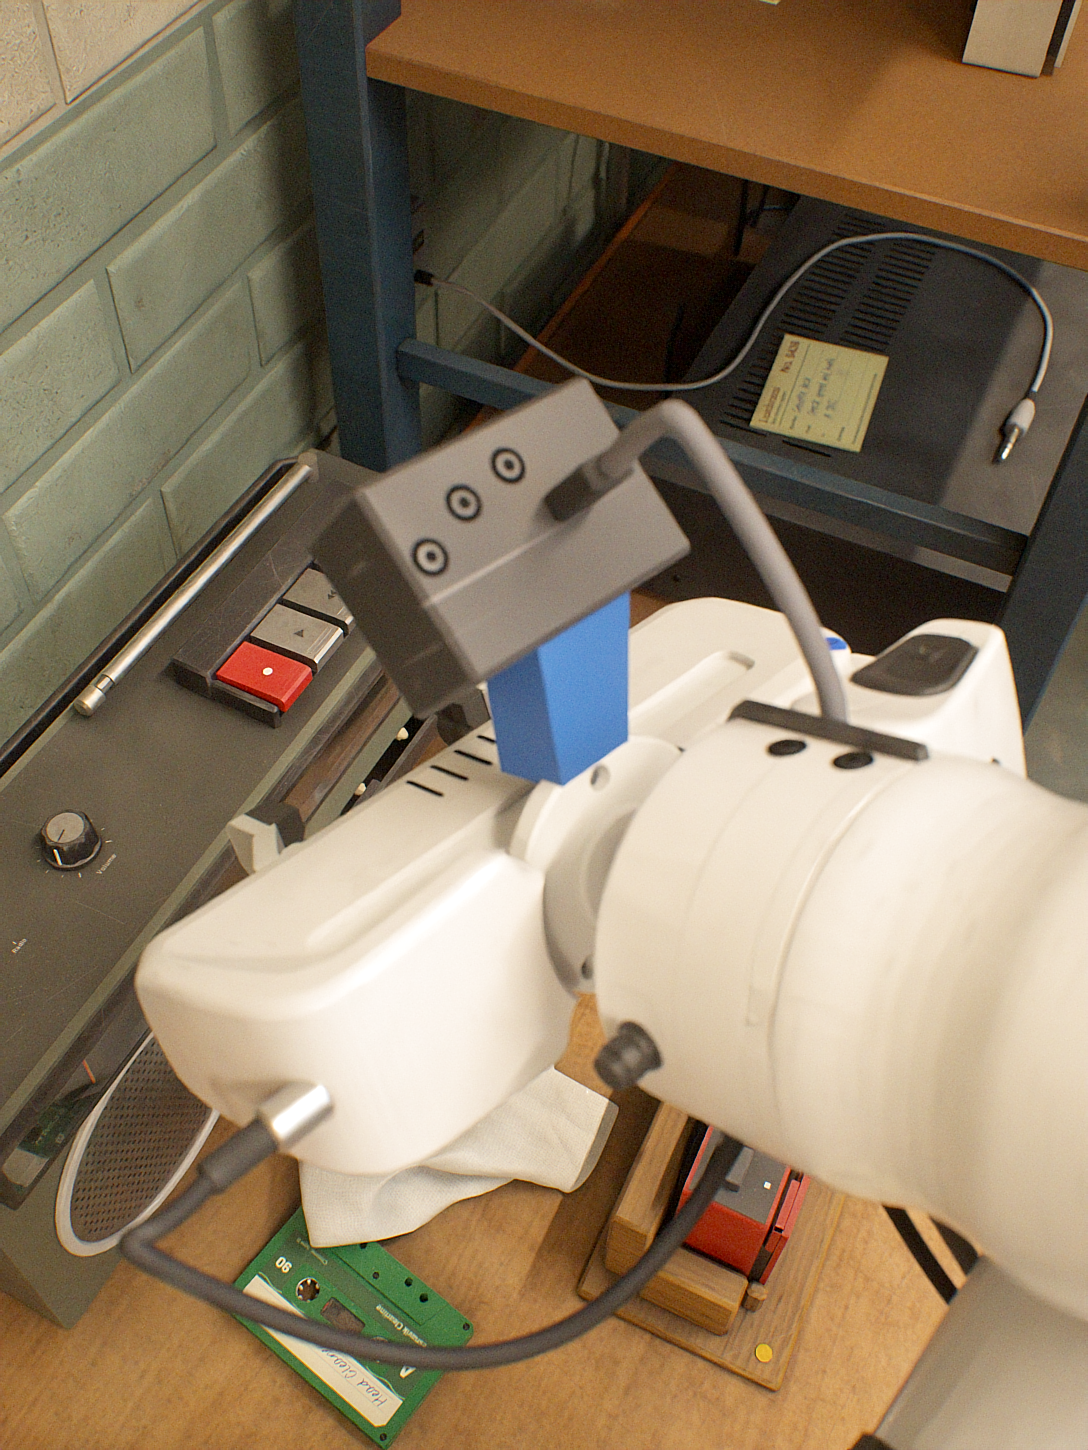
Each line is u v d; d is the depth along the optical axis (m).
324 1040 0.287
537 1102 0.713
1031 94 0.701
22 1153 0.546
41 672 0.785
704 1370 0.653
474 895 0.300
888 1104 0.240
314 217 0.881
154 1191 0.673
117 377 0.753
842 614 0.942
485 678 0.286
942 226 0.649
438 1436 0.633
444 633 0.284
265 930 0.322
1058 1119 0.212
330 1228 0.656
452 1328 0.652
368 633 0.307
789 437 0.954
